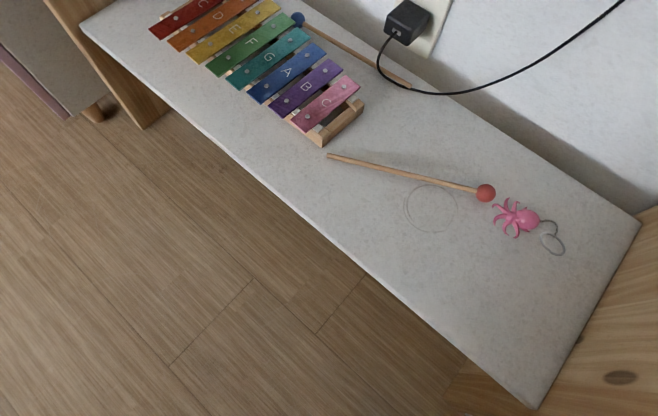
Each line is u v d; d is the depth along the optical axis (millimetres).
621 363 300
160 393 574
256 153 451
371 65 499
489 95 514
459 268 401
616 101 405
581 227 422
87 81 661
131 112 705
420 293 389
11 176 714
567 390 334
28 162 726
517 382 358
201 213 692
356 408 572
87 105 692
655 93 375
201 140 754
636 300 340
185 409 566
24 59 560
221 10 505
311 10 549
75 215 685
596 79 403
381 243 410
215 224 684
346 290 642
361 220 420
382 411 571
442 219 423
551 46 411
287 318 622
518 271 401
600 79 401
